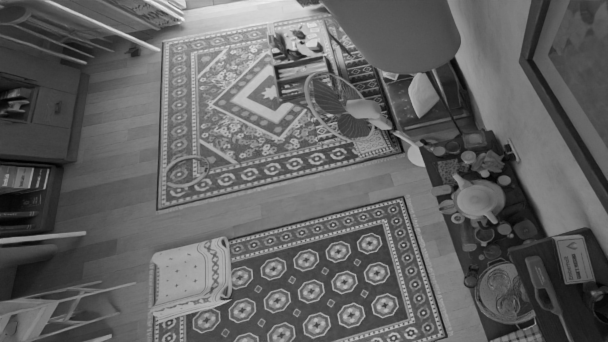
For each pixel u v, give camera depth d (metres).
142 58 2.223
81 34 2.237
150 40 2.296
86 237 1.691
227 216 1.745
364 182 1.836
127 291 1.579
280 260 1.639
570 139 0.301
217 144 1.926
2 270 1.574
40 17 1.924
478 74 0.878
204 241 1.652
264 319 1.521
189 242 1.683
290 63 1.650
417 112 1.623
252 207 1.767
